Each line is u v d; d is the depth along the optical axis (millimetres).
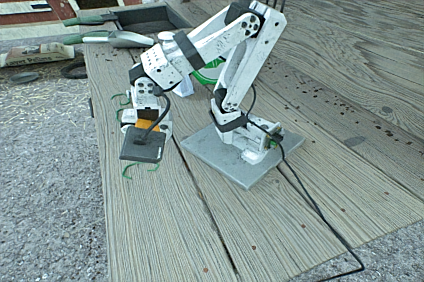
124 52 798
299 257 294
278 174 387
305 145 435
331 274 1021
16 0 1758
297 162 405
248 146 389
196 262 294
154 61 239
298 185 370
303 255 295
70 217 1272
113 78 666
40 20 1880
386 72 437
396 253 1077
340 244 304
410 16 377
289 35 629
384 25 412
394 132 450
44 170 1527
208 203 353
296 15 583
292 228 320
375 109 484
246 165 384
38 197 1378
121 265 297
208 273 285
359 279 1008
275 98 557
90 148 1659
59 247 1161
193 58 237
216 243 309
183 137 467
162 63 233
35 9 1815
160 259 299
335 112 505
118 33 828
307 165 399
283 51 676
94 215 1270
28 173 1516
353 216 330
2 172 1534
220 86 329
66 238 1190
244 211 340
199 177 390
